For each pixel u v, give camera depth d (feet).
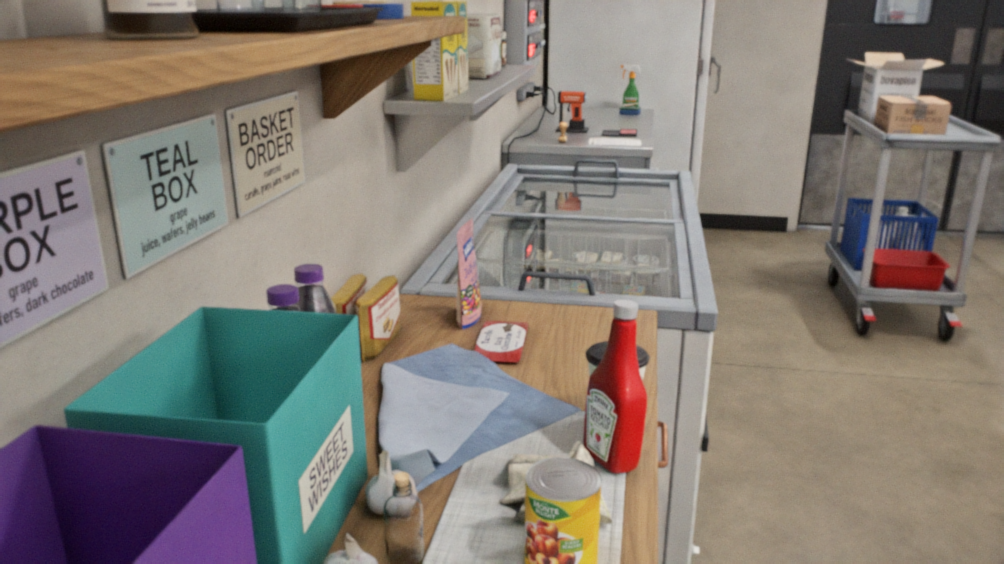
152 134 3.009
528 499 2.601
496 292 5.777
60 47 1.971
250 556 2.210
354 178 5.178
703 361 5.608
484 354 4.252
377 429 3.585
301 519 2.523
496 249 7.933
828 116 16.395
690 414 5.764
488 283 7.573
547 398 3.845
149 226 3.024
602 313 4.881
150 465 2.198
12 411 2.431
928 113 10.991
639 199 8.793
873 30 15.714
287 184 4.173
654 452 3.410
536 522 2.584
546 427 3.580
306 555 2.583
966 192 16.422
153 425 2.285
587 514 2.554
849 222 13.162
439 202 7.384
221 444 2.134
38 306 2.488
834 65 16.050
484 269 7.808
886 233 12.415
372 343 4.226
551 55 13.696
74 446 2.223
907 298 11.597
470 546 2.812
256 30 2.666
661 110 13.687
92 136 2.706
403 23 3.470
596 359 3.381
